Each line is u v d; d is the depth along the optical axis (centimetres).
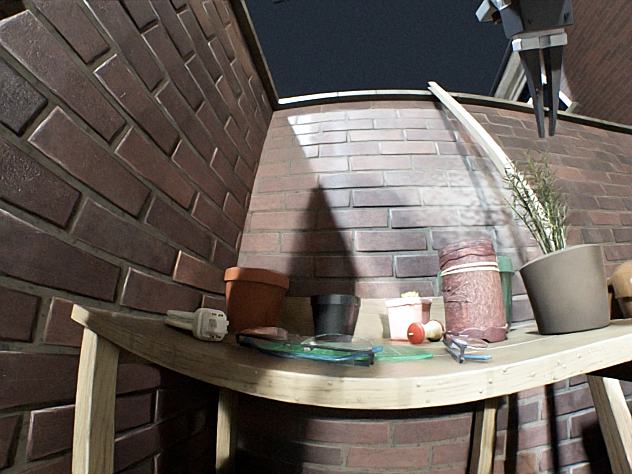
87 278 21.2
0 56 7.2
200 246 48.3
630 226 35.5
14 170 11.3
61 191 17.4
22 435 8.1
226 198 59.7
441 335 29.2
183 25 32.9
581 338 8.8
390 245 58.1
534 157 58.3
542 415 27.4
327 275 58.4
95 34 16.1
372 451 36.5
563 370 7.0
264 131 86.4
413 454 33.8
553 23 8.1
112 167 25.1
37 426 9.6
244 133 69.2
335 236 62.6
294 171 76.3
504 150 62.6
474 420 33.7
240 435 43.4
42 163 14.5
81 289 20.0
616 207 39.9
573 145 55.5
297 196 71.4
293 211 69.5
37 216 14.5
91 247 22.3
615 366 9.0
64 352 15.9
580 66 114.4
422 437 35.3
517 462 24.3
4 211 10.7
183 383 37.1
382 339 43.2
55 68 12.9
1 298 10.0
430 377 9.7
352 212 64.9
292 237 65.3
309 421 43.0
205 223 50.1
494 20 13.7
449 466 29.8
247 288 41.0
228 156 60.0
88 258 21.6
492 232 52.6
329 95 88.2
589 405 23.1
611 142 49.9
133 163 29.1
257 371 11.8
